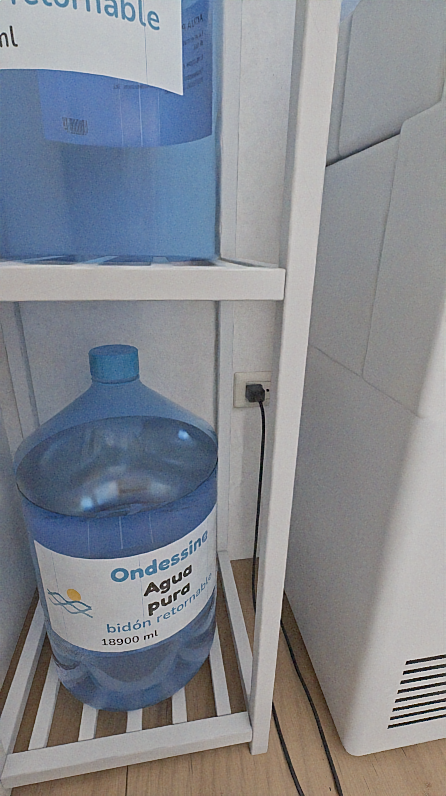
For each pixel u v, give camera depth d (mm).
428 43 314
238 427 764
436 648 465
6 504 675
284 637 714
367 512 441
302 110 268
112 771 528
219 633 719
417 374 345
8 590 667
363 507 450
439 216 310
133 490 417
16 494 722
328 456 540
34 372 659
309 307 321
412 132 338
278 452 368
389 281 381
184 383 711
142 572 453
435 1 304
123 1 271
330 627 559
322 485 565
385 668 462
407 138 345
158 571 463
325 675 585
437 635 456
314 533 604
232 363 683
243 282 304
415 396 349
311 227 298
